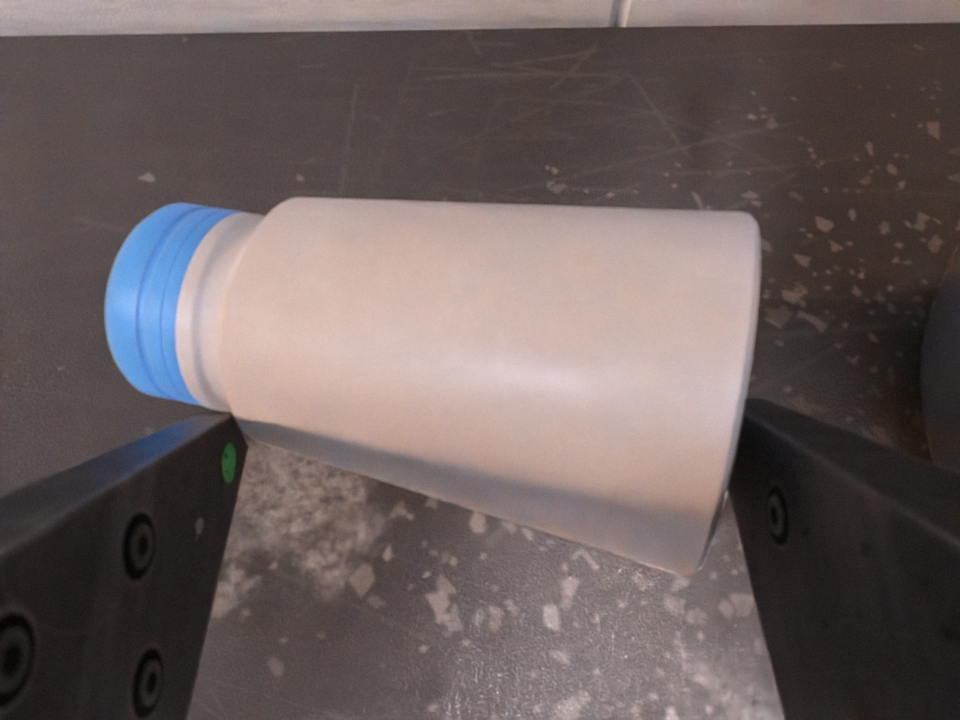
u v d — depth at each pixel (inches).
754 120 11.99
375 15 12.92
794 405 9.82
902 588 2.92
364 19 12.98
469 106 11.97
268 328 4.78
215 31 13.05
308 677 8.24
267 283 4.82
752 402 5.03
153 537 3.96
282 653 8.34
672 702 8.22
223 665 8.27
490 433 4.45
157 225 5.39
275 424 5.06
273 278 4.82
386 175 11.32
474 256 4.61
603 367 4.19
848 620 3.39
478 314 4.43
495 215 4.91
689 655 8.43
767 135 11.86
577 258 4.47
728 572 8.85
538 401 4.30
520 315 4.37
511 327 4.36
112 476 3.74
